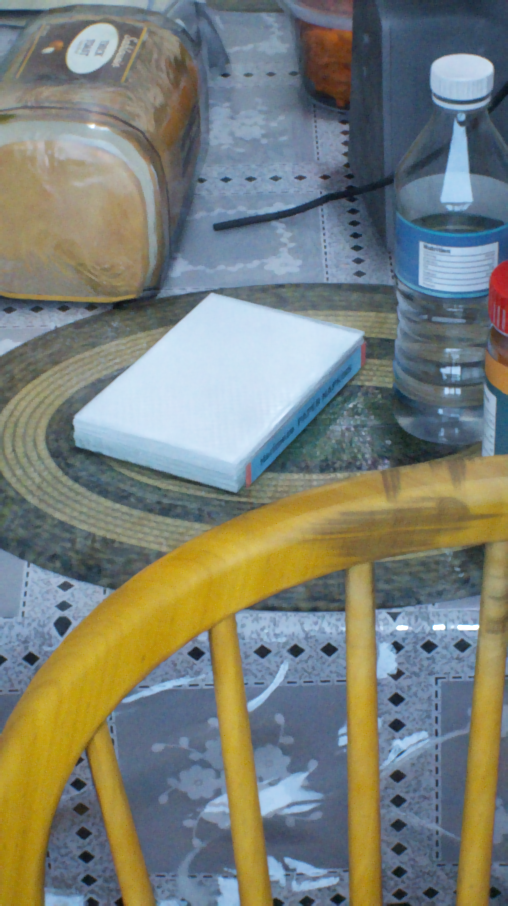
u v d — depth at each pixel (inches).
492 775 39.61
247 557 35.48
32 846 40.11
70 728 37.95
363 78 56.69
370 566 36.18
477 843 40.70
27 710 37.89
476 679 38.21
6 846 40.05
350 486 35.34
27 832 39.82
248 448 47.93
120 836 40.27
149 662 36.96
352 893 41.65
